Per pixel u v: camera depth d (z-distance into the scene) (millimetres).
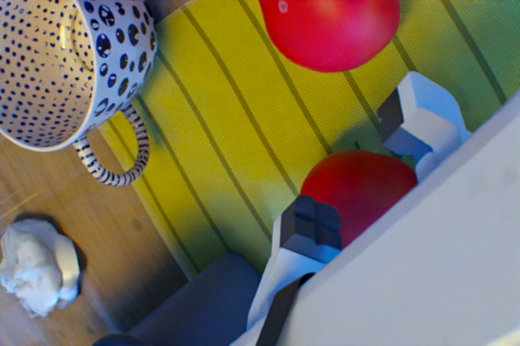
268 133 304
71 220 397
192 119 320
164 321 263
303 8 202
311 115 290
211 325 278
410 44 255
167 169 341
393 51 260
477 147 84
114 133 346
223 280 308
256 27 282
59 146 265
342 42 206
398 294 90
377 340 90
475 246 77
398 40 257
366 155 245
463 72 250
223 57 296
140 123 318
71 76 325
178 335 257
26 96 304
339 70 227
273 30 216
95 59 236
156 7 301
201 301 285
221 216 339
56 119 304
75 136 258
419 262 88
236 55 293
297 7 203
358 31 202
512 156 76
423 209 92
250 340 139
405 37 255
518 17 230
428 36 250
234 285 313
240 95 302
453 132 105
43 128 294
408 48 256
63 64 324
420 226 91
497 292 69
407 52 257
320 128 291
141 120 319
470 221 80
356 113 280
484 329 69
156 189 351
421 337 80
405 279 90
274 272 165
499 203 75
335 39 206
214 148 322
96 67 238
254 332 139
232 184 327
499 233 73
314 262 171
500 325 67
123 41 255
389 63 263
